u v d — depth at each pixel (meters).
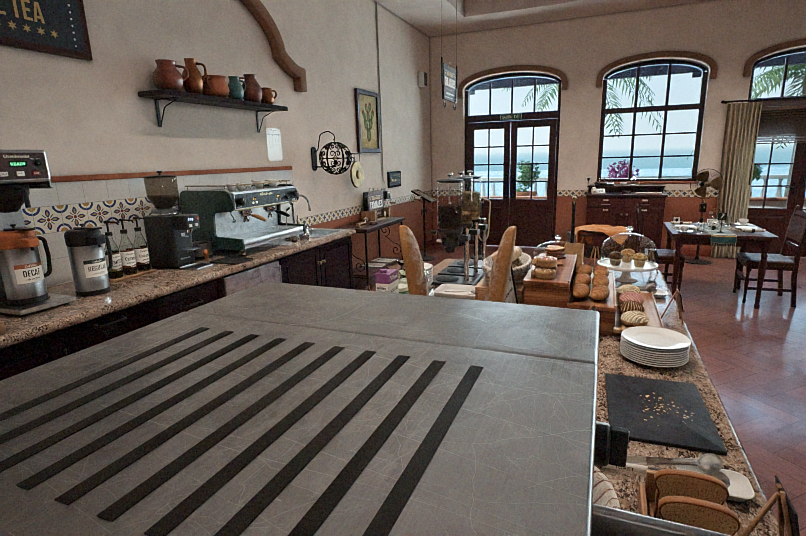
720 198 6.863
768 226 7.005
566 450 0.254
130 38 3.062
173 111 3.399
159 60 3.112
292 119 4.686
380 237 6.729
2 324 1.939
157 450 0.264
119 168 3.047
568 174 7.669
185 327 0.462
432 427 0.278
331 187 5.436
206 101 3.452
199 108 3.613
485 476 0.235
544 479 0.232
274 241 4.012
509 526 0.203
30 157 2.141
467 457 0.250
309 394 0.323
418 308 0.500
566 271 1.914
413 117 7.594
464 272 2.502
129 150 3.103
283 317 0.483
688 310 4.777
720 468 0.959
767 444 2.581
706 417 1.176
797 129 6.469
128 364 0.379
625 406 1.238
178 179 3.460
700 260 6.767
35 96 2.576
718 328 4.274
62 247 2.742
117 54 2.988
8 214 2.309
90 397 0.325
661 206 6.823
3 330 1.944
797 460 2.442
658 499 0.825
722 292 5.347
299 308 0.511
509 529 0.201
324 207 5.325
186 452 0.260
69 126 2.748
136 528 0.208
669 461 0.989
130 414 0.303
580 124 7.439
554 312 0.476
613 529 0.383
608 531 0.385
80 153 2.815
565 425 0.277
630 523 0.376
